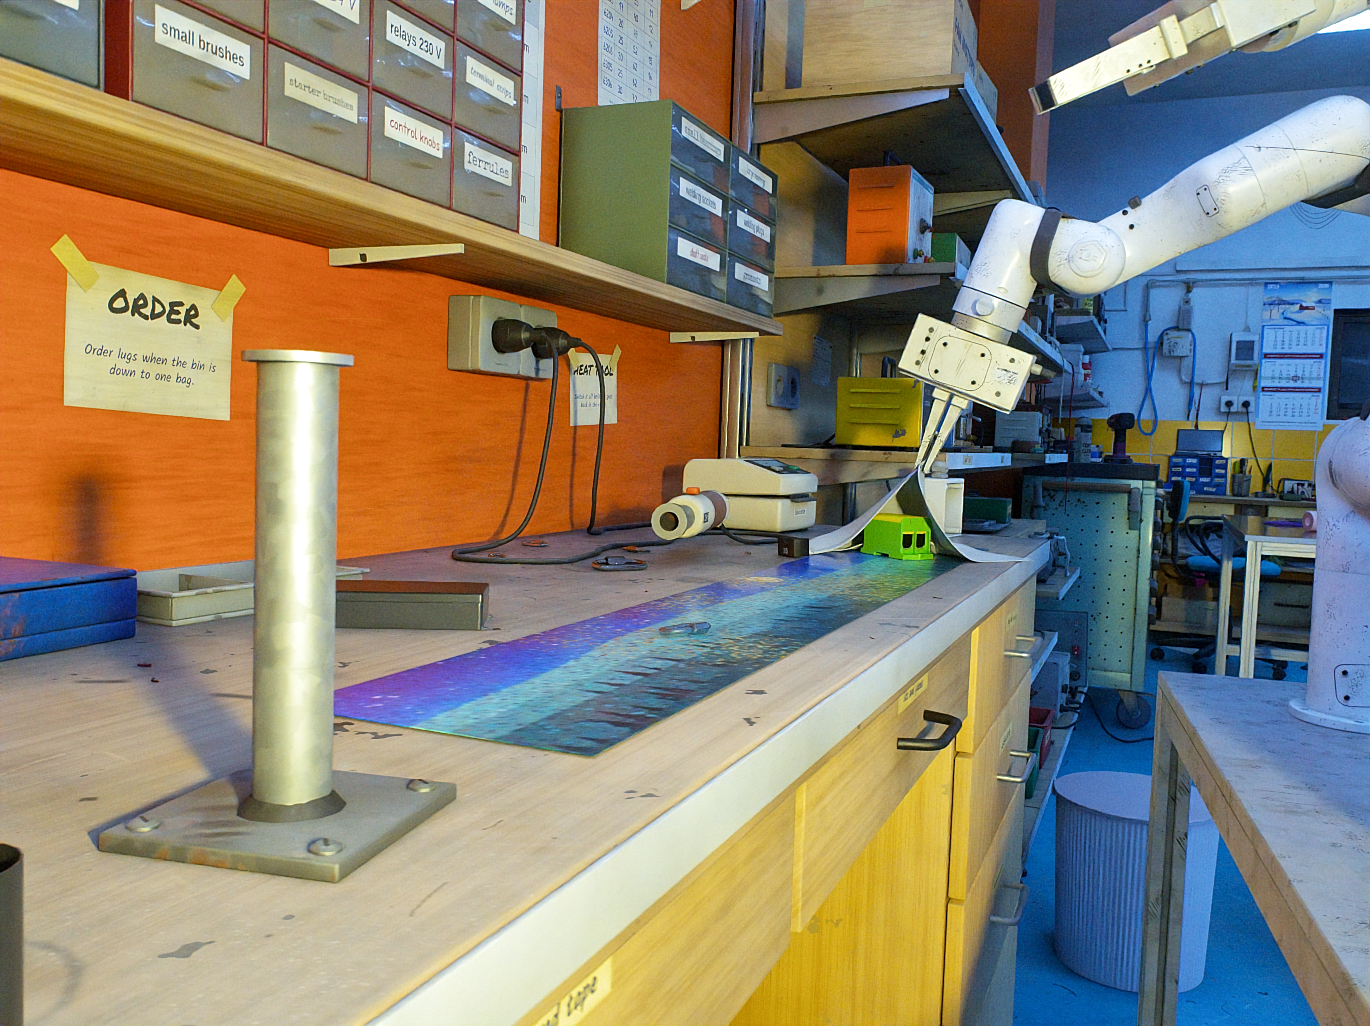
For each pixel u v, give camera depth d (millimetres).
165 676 572
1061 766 3605
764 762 489
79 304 840
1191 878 2094
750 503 1575
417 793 384
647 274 1410
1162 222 1234
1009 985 1612
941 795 1153
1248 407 6184
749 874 537
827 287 1944
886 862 1179
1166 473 6396
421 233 976
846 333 2678
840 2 1946
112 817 368
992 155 2268
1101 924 2131
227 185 806
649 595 925
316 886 318
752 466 1574
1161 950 1367
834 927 1204
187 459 941
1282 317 6133
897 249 1941
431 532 1260
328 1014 249
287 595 351
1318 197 1210
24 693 527
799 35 2237
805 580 1049
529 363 1343
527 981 309
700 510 1121
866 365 2868
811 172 2358
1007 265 1205
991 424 3862
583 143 1437
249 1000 254
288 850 329
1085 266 1167
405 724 490
